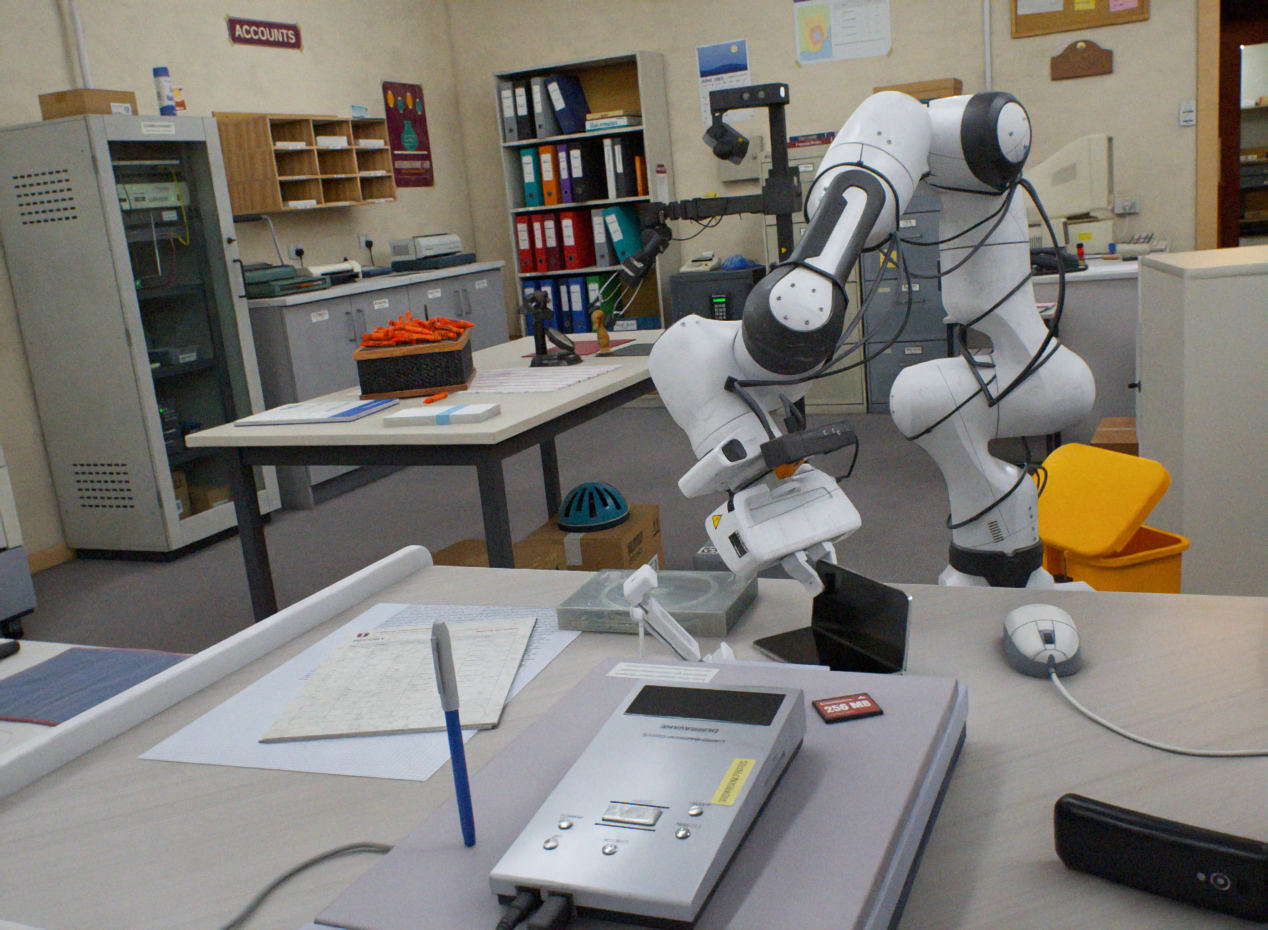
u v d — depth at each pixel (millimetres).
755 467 1249
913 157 1377
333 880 869
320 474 5258
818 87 6457
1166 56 5783
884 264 1351
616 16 6798
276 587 4134
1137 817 754
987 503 1577
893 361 6014
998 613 1257
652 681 875
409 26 6859
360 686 1214
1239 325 2879
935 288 5847
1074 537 2622
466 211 7404
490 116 7254
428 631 1356
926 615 1271
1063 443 4763
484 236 7468
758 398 1288
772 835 740
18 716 1234
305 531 4865
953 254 1542
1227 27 11665
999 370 1549
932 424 1565
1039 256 4726
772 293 1211
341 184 6003
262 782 1036
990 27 6055
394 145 6732
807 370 1241
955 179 1458
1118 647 1141
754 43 6533
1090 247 5369
